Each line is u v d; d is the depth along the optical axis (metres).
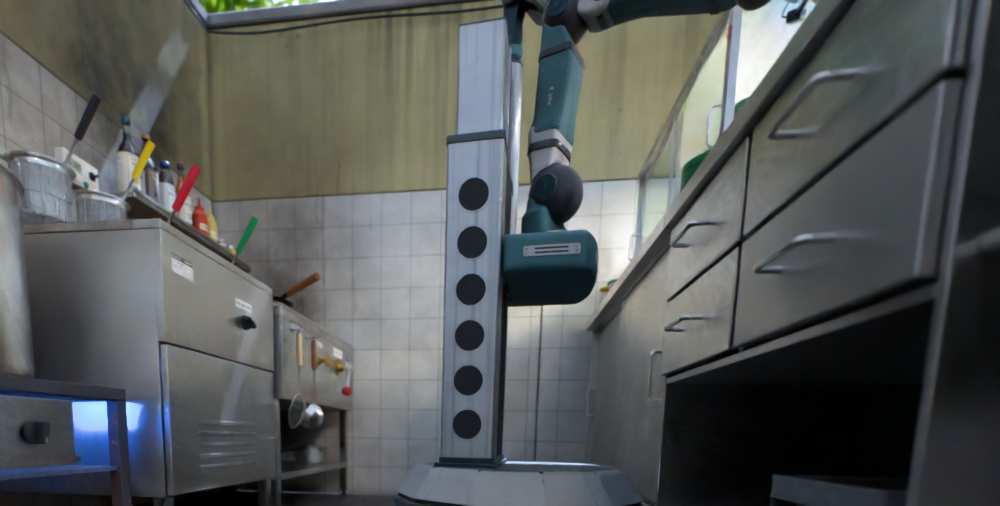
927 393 0.489
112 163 2.054
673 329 1.143
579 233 1.055
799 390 1.253
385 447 2.784
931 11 0.482
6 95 1.625
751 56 1.566
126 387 1.278
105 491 1.323
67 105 1.847
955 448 0.488
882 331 0.634
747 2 0.916
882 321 0.581
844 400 1.241
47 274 1.272
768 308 0.763
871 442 1.243
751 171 0.835
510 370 2.636
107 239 1.237
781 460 1.278
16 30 1.650
